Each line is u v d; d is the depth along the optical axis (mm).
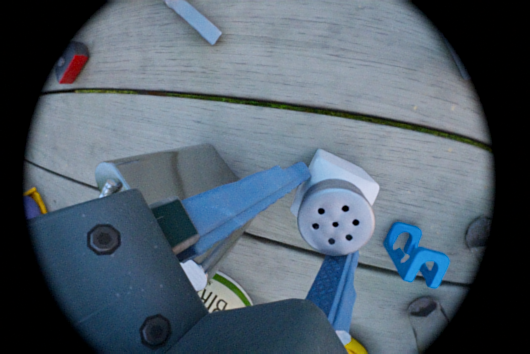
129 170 116
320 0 155
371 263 202
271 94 187
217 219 57
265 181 84
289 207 211
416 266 133
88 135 268
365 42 155
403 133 165
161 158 143
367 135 173
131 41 212
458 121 148
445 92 146
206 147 203
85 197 305
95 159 275
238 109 199
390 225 187
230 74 193
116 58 224
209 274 112
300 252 225
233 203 64
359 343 232
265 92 188
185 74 205
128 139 248
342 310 79
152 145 239
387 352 225
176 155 158
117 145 256
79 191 307
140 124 237
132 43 213
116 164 111
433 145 160
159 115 226
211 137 215
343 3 150
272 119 193
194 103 211
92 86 246
